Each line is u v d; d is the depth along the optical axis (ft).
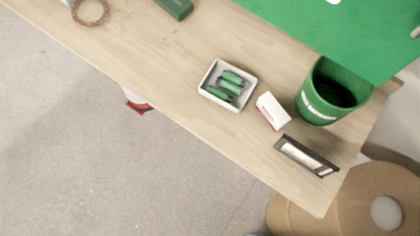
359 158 2.844
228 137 1.752
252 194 4.425
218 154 4.585
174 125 4.700
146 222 4.267
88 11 1.976
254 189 4.447
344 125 1.795
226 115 1.792
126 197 4.360
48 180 4.398
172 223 4.273
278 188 1.676
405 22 0.969
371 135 2.407
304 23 1.235
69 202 4.316
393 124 2.129
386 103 1.994
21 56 4.972
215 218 4.310
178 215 4.308
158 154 4.558
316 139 1.765
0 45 5.020
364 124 1.801
